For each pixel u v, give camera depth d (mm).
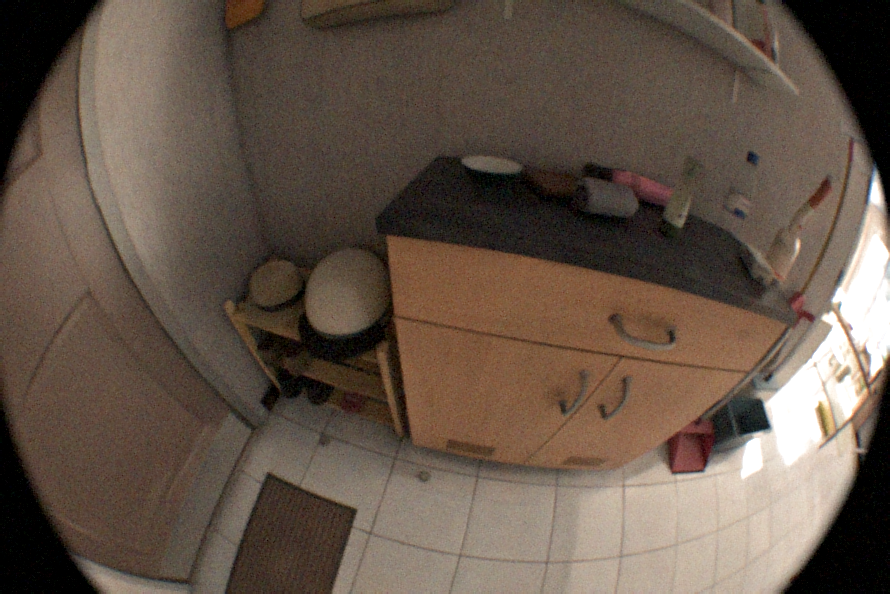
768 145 267
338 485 802
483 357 472
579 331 384
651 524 618
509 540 674
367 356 640
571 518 711
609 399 482
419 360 521
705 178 417
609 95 395
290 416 982
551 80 413
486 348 454
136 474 320
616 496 745
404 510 757
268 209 778
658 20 233
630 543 583
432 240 329
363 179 655
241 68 462
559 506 752
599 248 295
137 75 196
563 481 824
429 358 509
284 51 436
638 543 573
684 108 342
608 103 407
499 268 347
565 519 711
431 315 432
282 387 900
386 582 552
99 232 263
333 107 536
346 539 654
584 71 379
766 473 537
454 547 662
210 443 650
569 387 479
